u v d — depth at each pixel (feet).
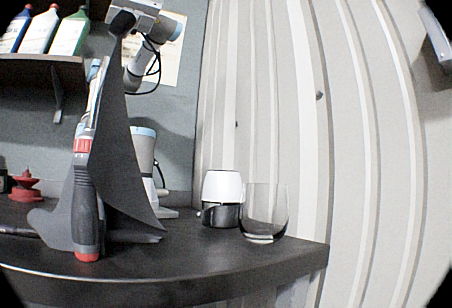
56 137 2.071
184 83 2.947
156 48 1.797
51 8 1.455
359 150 0.993
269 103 1.676
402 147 0.777
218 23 2.729
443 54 0.449
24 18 1.247
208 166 2.501
